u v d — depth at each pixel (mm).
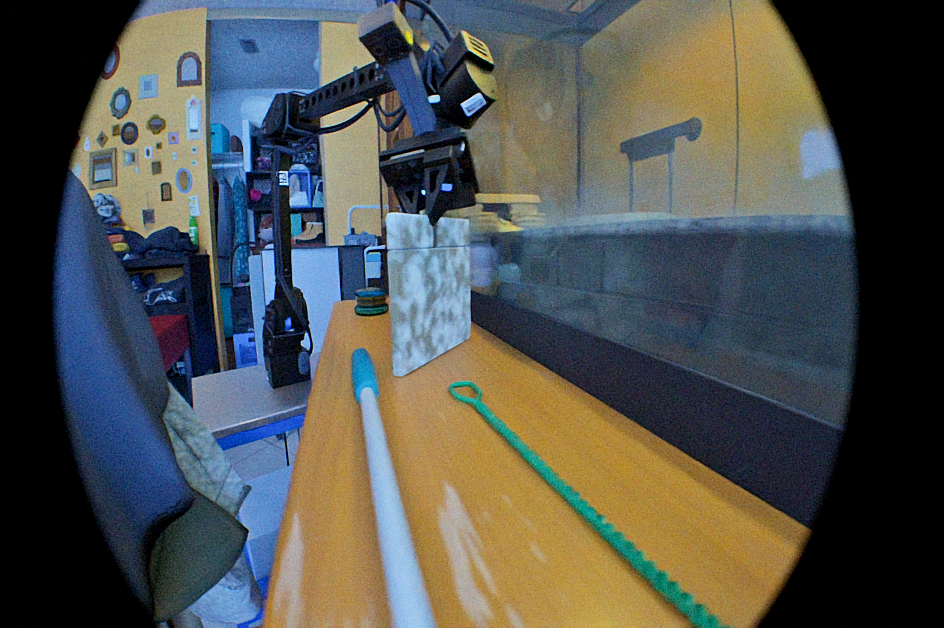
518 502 180
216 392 818
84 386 167
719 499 167
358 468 211
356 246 1951
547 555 146
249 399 782
